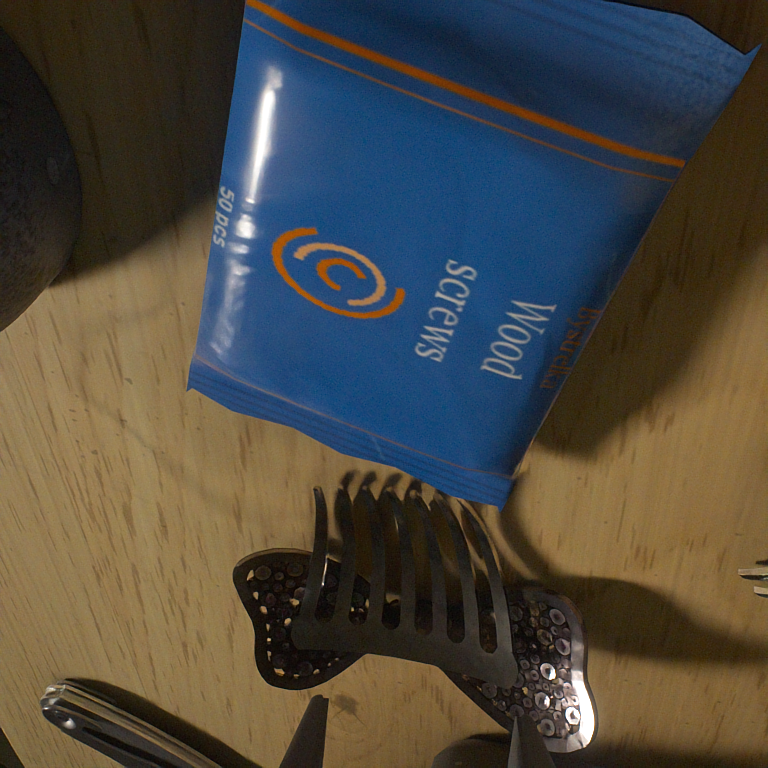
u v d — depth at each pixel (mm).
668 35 125
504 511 211
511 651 221
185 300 195
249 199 151
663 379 175
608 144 131
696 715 241
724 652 222
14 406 235
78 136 175
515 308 150
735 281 158
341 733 299
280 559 234
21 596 298
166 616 281
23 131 164
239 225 156
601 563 213
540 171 133
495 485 191
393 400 170
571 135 131
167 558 261
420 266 149
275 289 161
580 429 189
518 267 145
